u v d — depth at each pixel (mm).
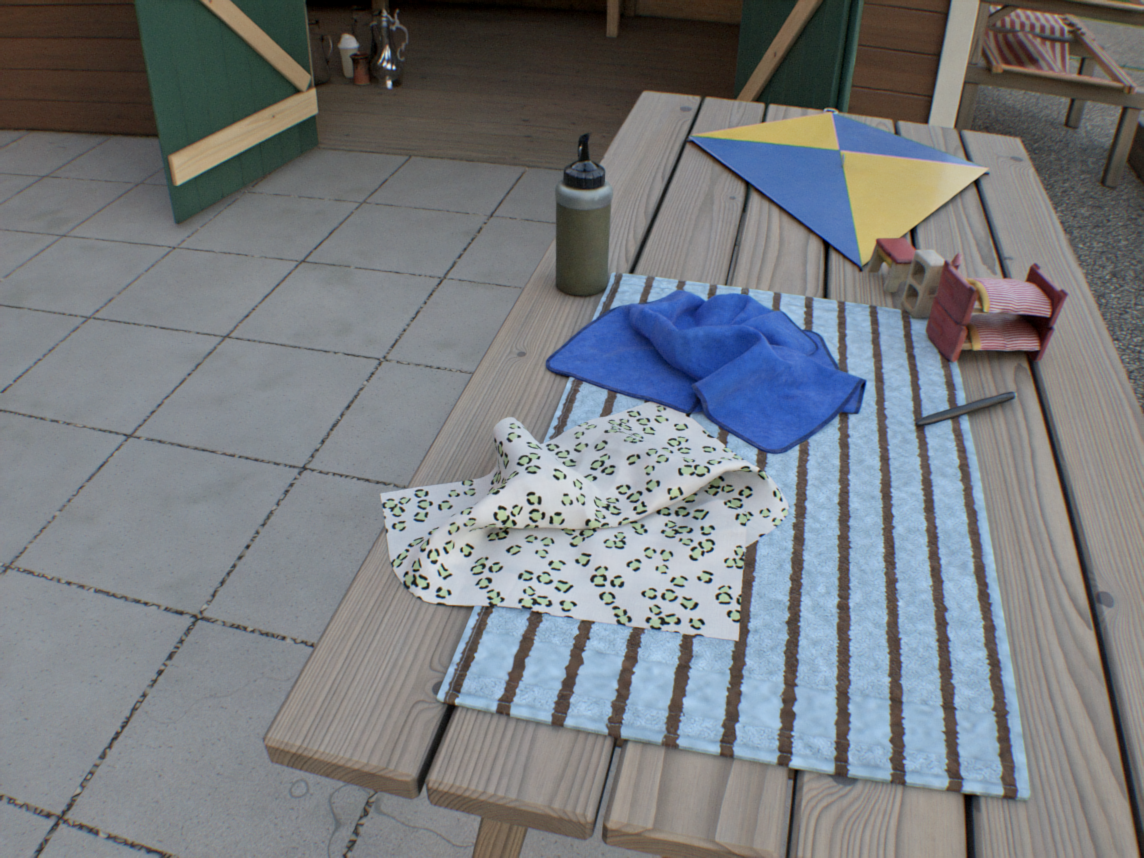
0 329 2550
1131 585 764
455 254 2917
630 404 959
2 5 3601
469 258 2897
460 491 853
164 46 2774
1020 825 586
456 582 763
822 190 1406
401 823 1403
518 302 1129
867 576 769
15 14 3609
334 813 1412
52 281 2779
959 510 835
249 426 2200
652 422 933
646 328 1007
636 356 1016
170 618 1720
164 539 1888
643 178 1444
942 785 609
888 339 1071
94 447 2125
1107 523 828
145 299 2685
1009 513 839
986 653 702
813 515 829
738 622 727
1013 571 779
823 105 2445
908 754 630
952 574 771
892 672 689
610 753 642
